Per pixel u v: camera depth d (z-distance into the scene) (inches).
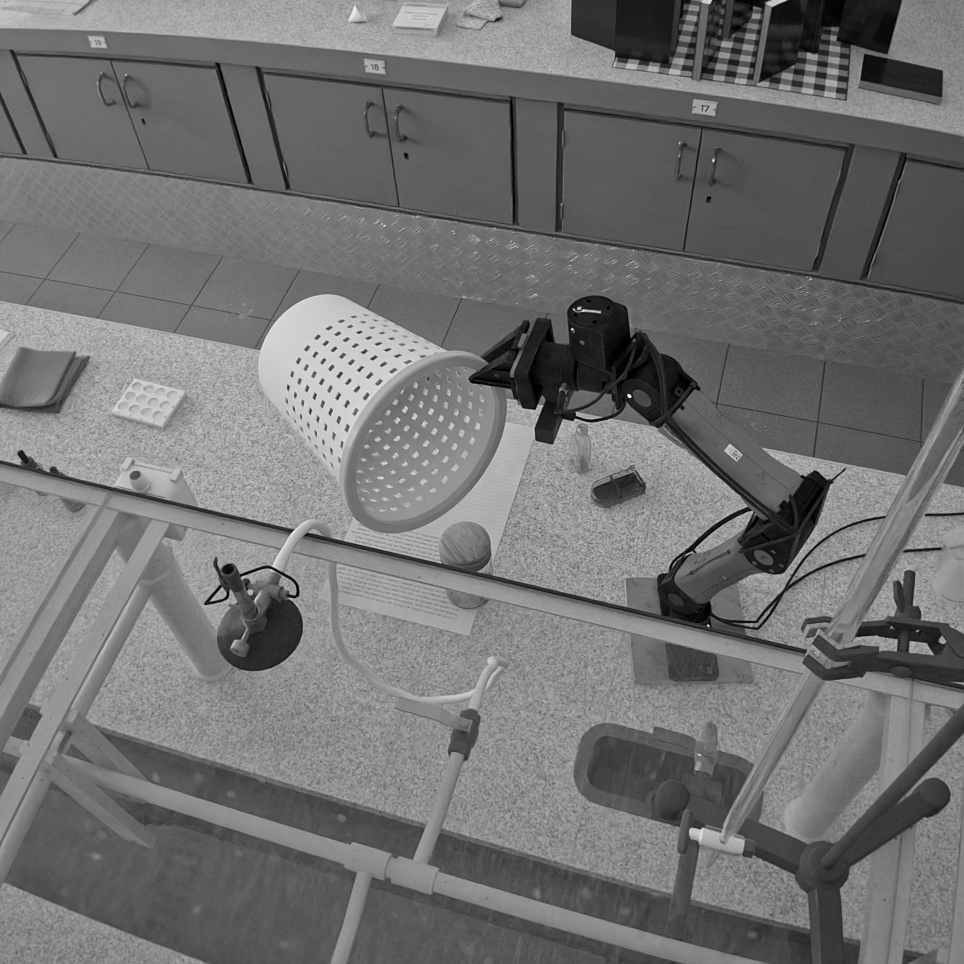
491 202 114.69
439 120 107.53
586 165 106.70
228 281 133.22
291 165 119.09
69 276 135.65
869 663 17.76
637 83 96.15
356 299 129.93
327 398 50.27
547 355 48.39
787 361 119.69
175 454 71.73
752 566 49.61
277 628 41.34
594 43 100.66
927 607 61.43
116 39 109.32
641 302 120.48
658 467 68.83
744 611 61.95
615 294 120.65
